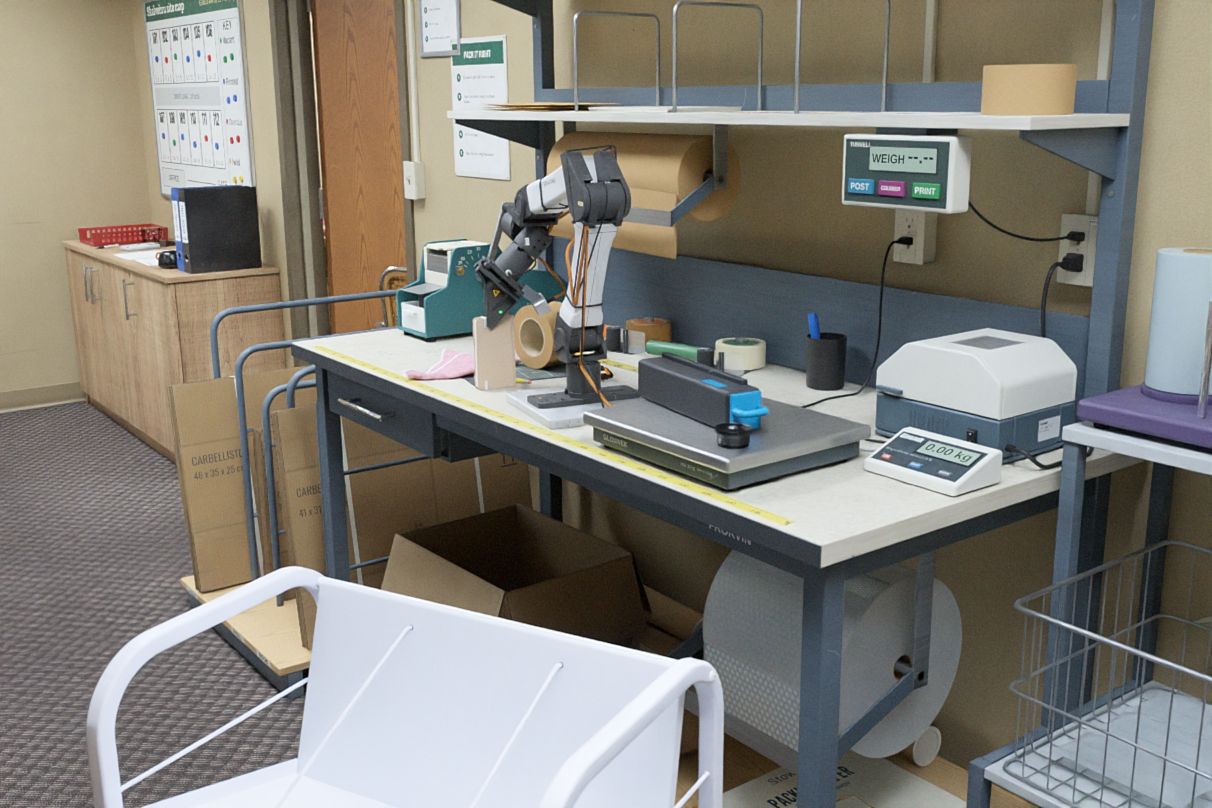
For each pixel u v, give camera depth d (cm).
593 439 198.9
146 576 384.3
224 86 502.8
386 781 128.9
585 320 217.1
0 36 558.3
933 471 176.2
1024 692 227.9
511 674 122.1
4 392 586.8
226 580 350.3
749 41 260.1
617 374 250.1
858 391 231.0
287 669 302.6
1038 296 213.1
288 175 467.3
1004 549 226.8
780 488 177.1
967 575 234.5
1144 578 200.0
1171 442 169.8
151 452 518.9
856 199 197.3
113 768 113.1
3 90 563.1
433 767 126.1
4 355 584.1
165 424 494.5
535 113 265.8
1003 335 199.7
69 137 583.6
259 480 344.4
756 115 212.0
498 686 122.8
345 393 276.7
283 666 302.7
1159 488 195.5
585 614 266.8
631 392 223.5
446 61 361.1
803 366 250.3
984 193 218.8
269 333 490.2
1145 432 169.8
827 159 247.4
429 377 246.0
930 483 174.9
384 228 490.7
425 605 127.6
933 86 211.4
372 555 319.6
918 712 197.9
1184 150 188.7
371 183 483.6
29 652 332.2
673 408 196.8
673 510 185.9
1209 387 173.4
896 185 189.9
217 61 504.9
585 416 197.6
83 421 569.8
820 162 249.0
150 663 325.1
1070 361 193.9
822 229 251.3
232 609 124.1
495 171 347.2
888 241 237.9
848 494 174.2
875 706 184.5
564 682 119.2
